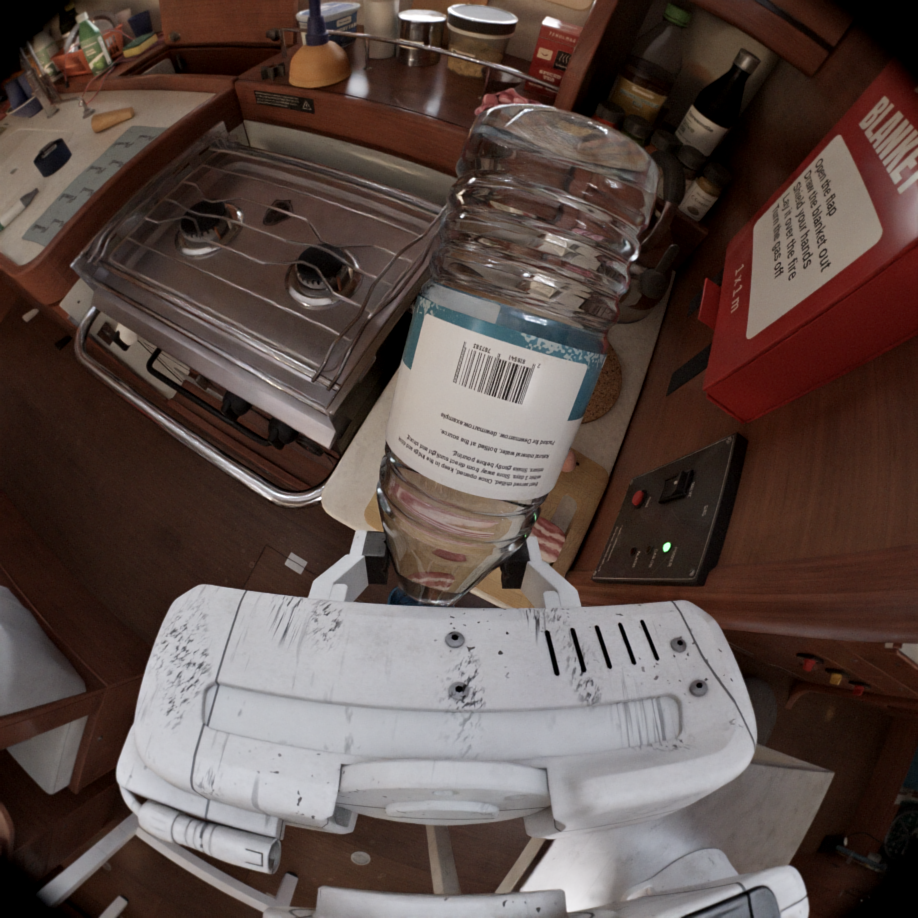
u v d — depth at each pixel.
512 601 0.413
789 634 0.147
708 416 0.307
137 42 0.505
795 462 0.182
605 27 0.279
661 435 0.385
